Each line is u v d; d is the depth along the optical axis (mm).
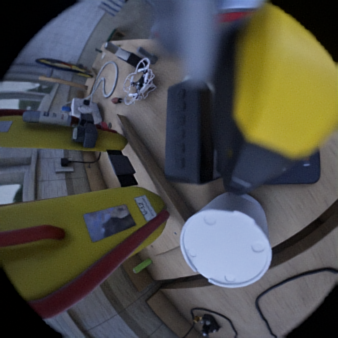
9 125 89
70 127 208
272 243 137
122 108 373
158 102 265
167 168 115
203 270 119
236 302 163
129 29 1126
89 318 142
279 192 134
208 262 115
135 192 217
